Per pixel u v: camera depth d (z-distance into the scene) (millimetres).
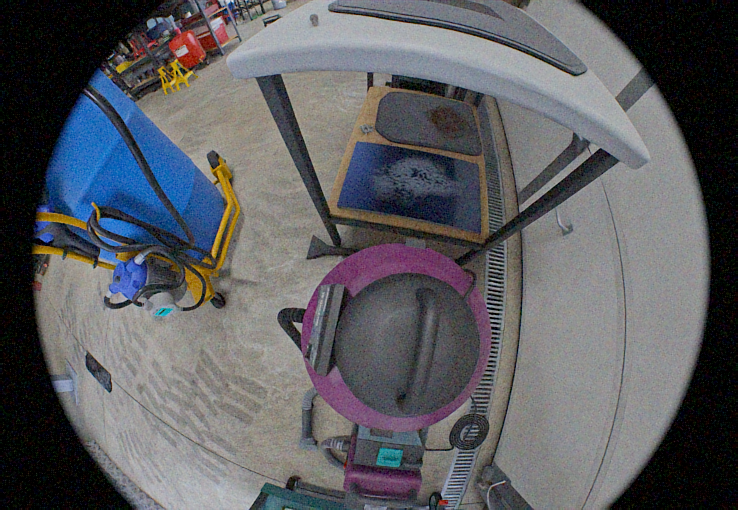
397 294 276
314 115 1080
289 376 735
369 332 259
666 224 209
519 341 744
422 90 941
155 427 623
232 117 1117
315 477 620
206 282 693
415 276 293
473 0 228
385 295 277
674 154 158
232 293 815
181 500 505
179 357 734
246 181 959
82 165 193
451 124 717
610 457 203
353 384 254
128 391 658
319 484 611
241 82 1258
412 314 262
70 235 213
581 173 235
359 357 255
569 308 518
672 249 195
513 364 738
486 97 1168
